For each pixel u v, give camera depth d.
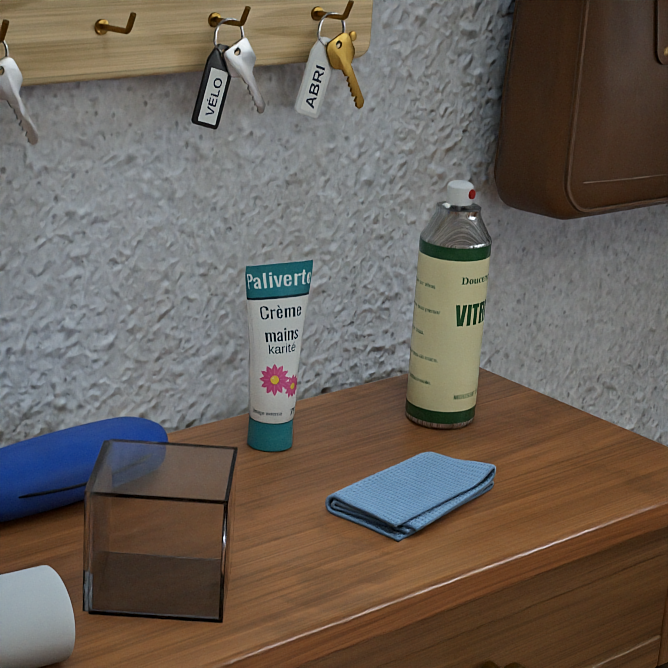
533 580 1.092
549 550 1.073
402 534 1.060
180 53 1.108
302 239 1.255
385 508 1.072
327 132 1.240
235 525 1.063
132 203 1.142
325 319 1.295
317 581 0.998
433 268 1.200
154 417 1.210
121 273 1.153
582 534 1.092
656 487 1.163
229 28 1.129
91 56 1.063
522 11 1.287
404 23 1.259
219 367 1.237
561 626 1.133
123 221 1.141
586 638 1.158
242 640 0.926
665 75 1.297
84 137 1.100
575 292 1.490
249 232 1.219
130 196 1.139
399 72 1.271
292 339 1.161
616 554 1.148
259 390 1.164
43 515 1.058
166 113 1.139
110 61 1.074
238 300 1.231
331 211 1.266
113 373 1.174
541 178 1.287
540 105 1.281
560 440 1.234
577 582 1.126
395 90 1.273
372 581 1.002
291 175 1.229
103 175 1.119
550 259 1.454
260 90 1.187
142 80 1.118
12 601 0.854
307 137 1.229
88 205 1.118
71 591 0.966
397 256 1.327
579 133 1.269
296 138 1.222
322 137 1.238
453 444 1.213
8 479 1.023
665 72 1.296
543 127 1.280
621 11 1.261
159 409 1.211
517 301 1.441
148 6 1.081
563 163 1.276
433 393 1.227
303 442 1.199
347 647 0.970
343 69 1.180
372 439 1.212
